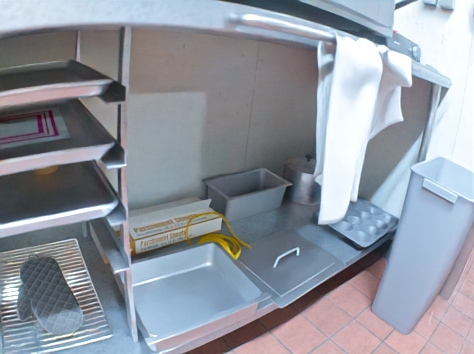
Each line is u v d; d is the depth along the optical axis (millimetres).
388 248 1427
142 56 1014
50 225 445
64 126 598
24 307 611
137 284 823
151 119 1121
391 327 1029
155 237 960
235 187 1333
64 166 650
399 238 977
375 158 1441
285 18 457
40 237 926
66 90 410
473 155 1017
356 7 514
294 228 1190
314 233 1171
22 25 256
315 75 1542
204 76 1184
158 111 1126
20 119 624
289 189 1391
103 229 630
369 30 662
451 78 1047
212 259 944
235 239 1085
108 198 531
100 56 928
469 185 1031
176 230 1001
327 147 513
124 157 468
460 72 1004
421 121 1210
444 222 824
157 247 978
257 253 1017
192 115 1217
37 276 715
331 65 533
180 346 669
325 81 534
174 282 854
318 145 559
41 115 662
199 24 382
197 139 1270
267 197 1249
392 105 722
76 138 544
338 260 1024
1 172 378
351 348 947
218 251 921
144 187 1203
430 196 859
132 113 1069
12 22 247
